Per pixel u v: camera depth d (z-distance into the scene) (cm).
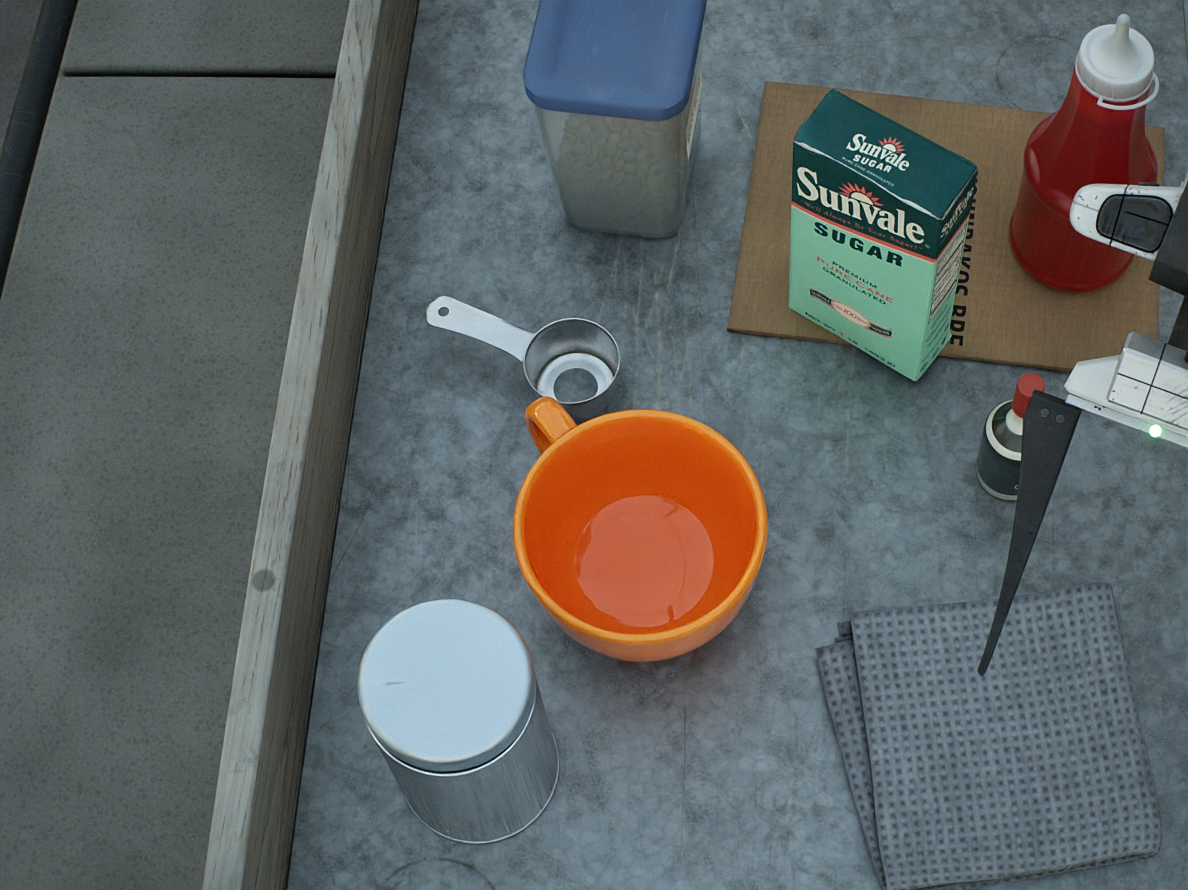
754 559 105.7
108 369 133.5
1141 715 109.1
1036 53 128.2
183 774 121.2
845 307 115.2
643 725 110.6
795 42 129.4
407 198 125.9
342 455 118.0
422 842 108.4
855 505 115.5
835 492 115.9
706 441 109.6
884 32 129.4
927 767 107.6
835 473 116.4
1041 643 110.2
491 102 128.7
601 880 107.0
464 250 124.1
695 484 113.3
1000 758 107.5
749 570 105.5
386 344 121.6
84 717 123.0
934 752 107.9
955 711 108.8
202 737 122.1
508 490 117.0
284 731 106.8
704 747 109.9
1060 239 114.9
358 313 120.4
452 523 116.3
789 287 118.3
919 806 106.7
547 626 113.4
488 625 98.4
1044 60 127.9
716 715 110.6
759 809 108.2
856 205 106.3
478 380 120.2
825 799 108.2
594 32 112.7
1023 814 106.1
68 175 140.4
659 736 110.3
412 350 121.3
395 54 126.7
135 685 123.8
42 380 133.4
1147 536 113.6
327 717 111.7
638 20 112.9
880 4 130.4
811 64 128.6
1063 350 118.4
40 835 119.9
